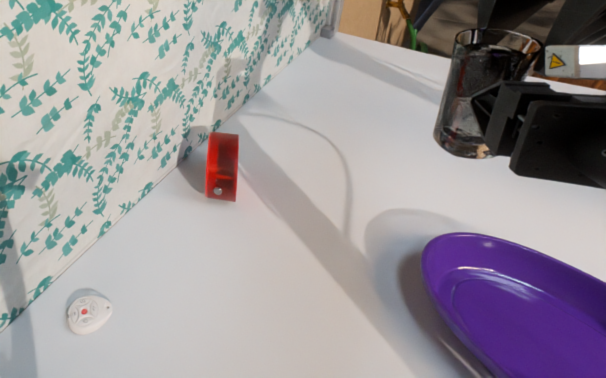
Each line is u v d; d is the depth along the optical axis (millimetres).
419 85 1052
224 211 748
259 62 1008
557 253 697
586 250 707
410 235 703
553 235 720
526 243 704
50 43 513
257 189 787
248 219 732
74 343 579
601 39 500
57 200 605
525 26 2862
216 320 596
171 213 747
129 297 626
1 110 488
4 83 480
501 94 427
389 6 2029
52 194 594
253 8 902
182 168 837
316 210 745
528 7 547
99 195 677
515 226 727
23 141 526
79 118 590
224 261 668
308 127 931
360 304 613
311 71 1121
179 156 842
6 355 573
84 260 678
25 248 584
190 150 870
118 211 732
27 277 604
